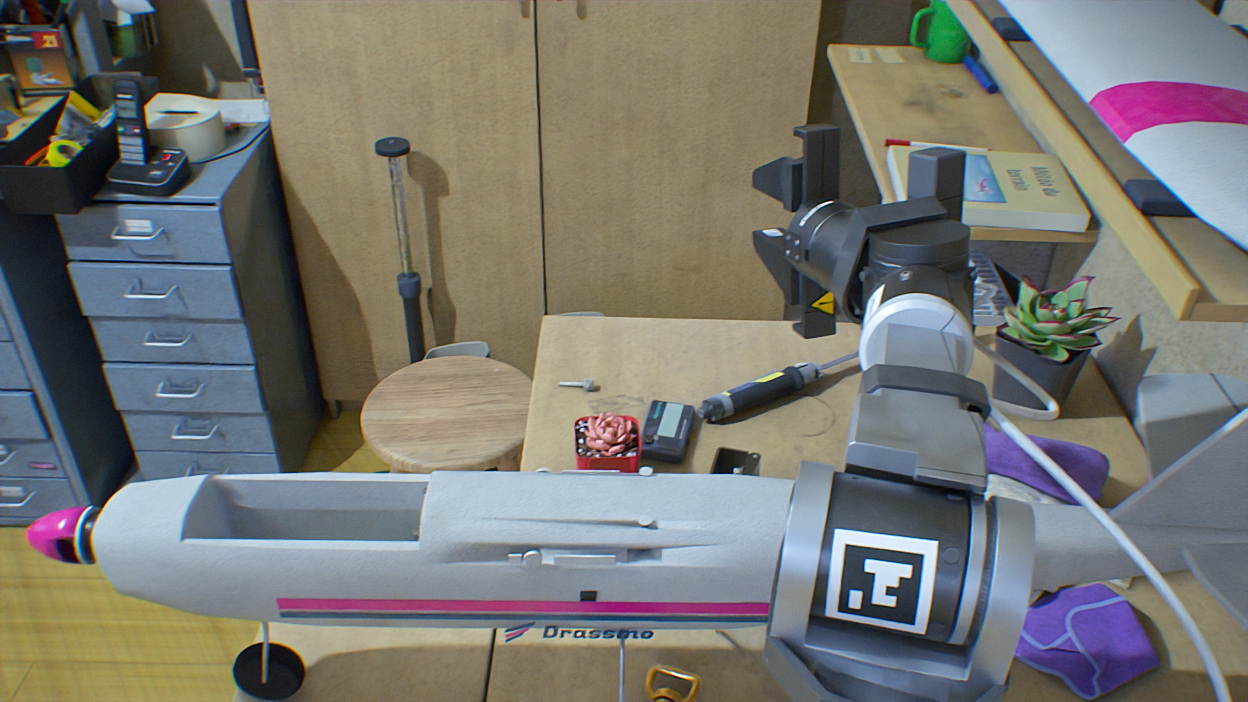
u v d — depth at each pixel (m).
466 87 1.909
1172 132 0.675
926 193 0.692
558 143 1.980
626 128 1.963
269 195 2.003
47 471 1.993
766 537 0.713
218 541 0.710
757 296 2.181
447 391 1.757
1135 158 0.687
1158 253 0.605
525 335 2.227
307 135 1.966
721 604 0.734
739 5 1.831
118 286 1.834
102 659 1.842
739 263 2.134
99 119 1.868
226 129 1.967
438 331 2.222
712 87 1.918
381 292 2.167
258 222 1.947
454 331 2.222
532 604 0.733
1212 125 0.680
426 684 0.864
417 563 0.711
